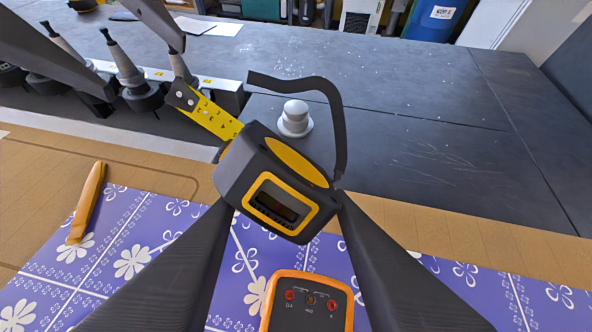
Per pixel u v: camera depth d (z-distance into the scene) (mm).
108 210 285
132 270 242
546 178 355
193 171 328
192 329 67
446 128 425
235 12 2596
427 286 80
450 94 497
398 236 274
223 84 455
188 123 631
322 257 255
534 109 470
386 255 91
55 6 775
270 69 545
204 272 80
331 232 275
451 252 264
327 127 418
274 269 246
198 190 308
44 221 275
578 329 219
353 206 121
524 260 260
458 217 293
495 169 364
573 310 229
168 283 74
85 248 255
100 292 228
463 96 494
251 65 555
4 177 313
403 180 345
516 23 886
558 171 365
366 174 351
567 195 336
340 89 498
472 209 317
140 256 251
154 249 256
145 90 426
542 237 278
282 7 2406
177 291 72
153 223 275
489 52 637
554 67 574
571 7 816
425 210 298
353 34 691
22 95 692
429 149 389
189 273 78
